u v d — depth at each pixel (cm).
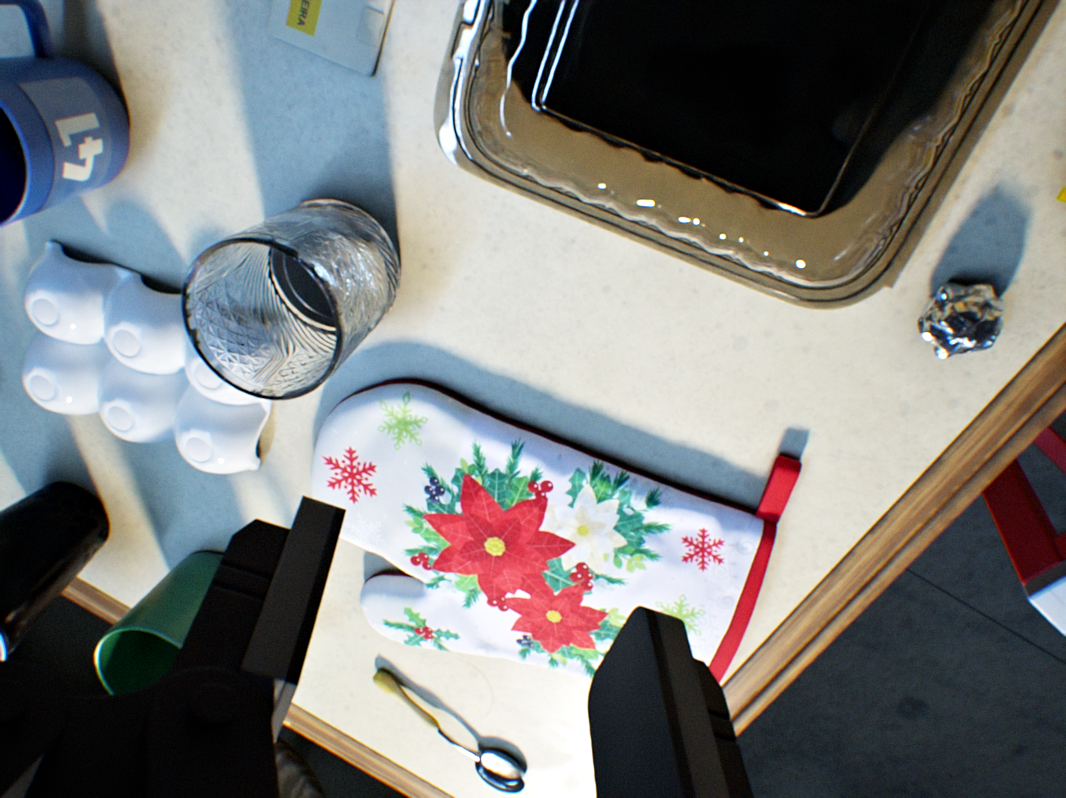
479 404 53.2
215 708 9.0
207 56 48.2
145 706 9.5
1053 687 137.1
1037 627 133.5
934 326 43.1
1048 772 143.7
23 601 55.3
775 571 53.3
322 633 64.0
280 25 46.1
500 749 64.7
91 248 55.0
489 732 64.3
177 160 51.2
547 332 50.3
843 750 151.3
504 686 62.1
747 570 51.3
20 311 58.3
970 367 45.7
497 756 63.9
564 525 52.4
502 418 53.3
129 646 60.3
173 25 47.9
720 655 53.8
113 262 55.0
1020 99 40.3
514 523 53.1
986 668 138.4
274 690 10.0
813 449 49.5
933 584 134.5
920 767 149.1
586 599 54.1
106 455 61.7
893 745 148.5
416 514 54.5
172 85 49.3
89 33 49.2
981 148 41.4
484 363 52.0
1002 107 40.6
